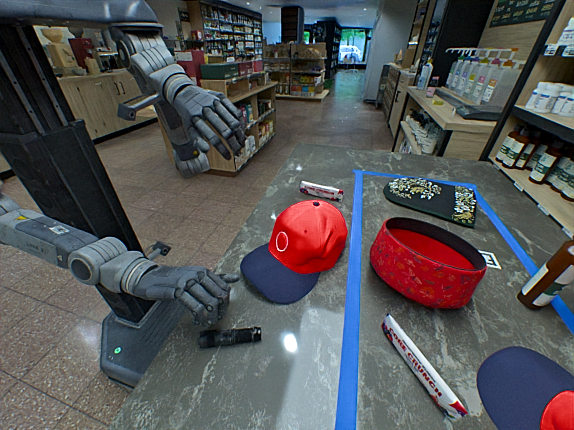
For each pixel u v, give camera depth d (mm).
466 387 349
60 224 435
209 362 380
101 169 707
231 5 6591
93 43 3480
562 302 465
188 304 338
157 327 957
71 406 931
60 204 615
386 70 5372
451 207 708
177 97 408
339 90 7810
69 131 606
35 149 543
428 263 389
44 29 2836
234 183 2487
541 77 1013
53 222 435
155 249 487
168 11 4975
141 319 965
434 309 456
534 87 1038
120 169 2779
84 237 419
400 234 569
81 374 1027
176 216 2005
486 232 646
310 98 6108
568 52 823
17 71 494
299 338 412
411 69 3620
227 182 2505
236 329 405
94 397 958
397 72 3827
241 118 403
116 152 3232
